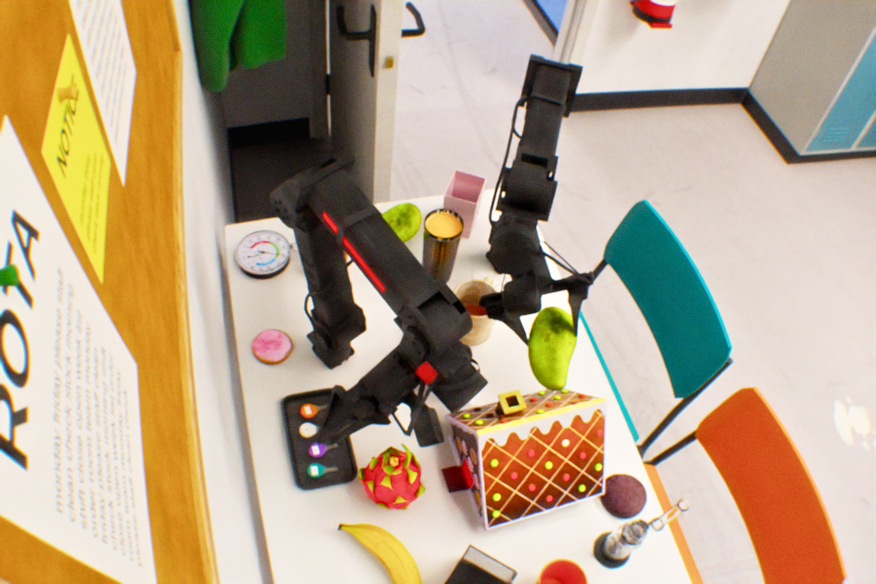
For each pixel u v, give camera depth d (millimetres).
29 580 179
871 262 2513
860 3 2189
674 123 2859
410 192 2423
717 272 2369
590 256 2341
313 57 2227
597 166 2622
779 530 1100
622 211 2491
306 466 1035
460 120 2690
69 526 225
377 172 1493
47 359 241
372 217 812
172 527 403
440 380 837
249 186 2360
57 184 283
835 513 1849
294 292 1229
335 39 1980
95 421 289
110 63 420
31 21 258
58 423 239
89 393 289
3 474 179
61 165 292
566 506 1046
